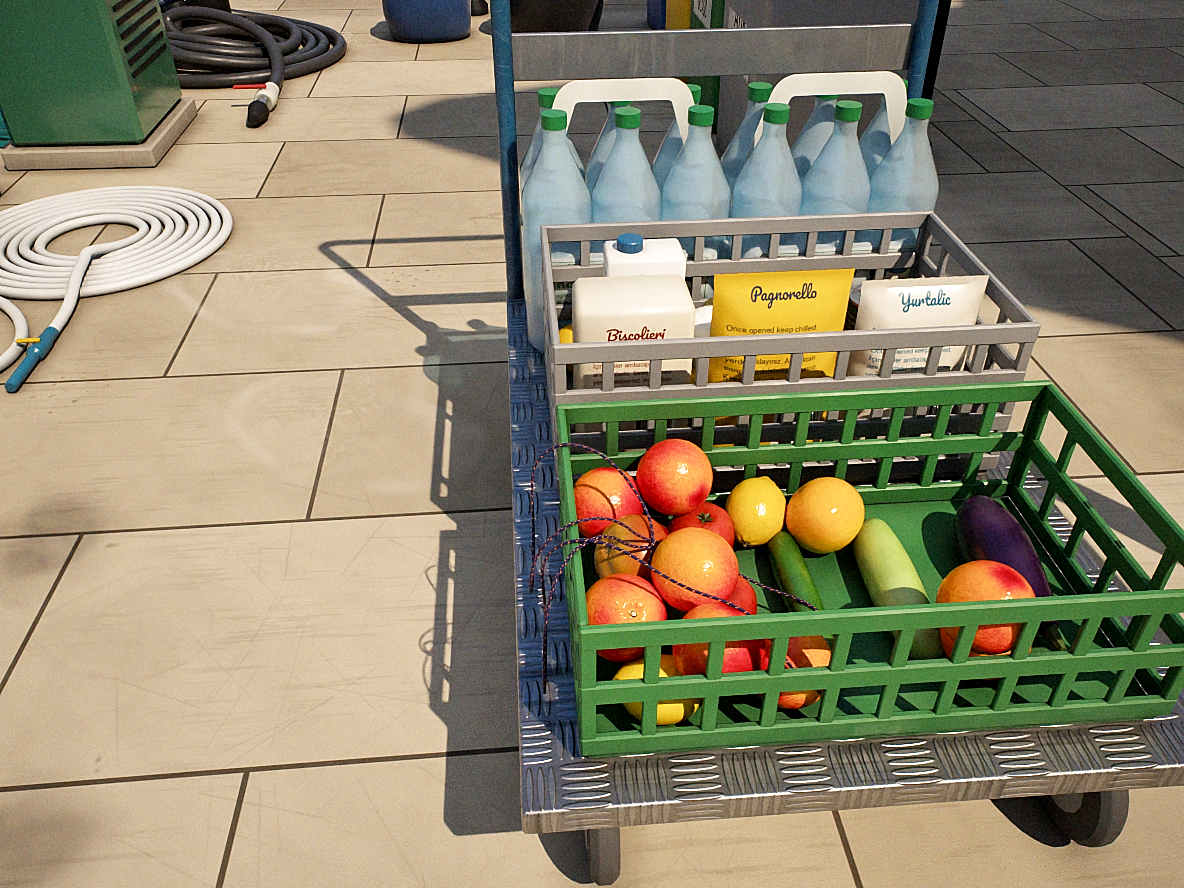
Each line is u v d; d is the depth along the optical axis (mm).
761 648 758
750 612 848
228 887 899
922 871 910
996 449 1001
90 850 930
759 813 774
